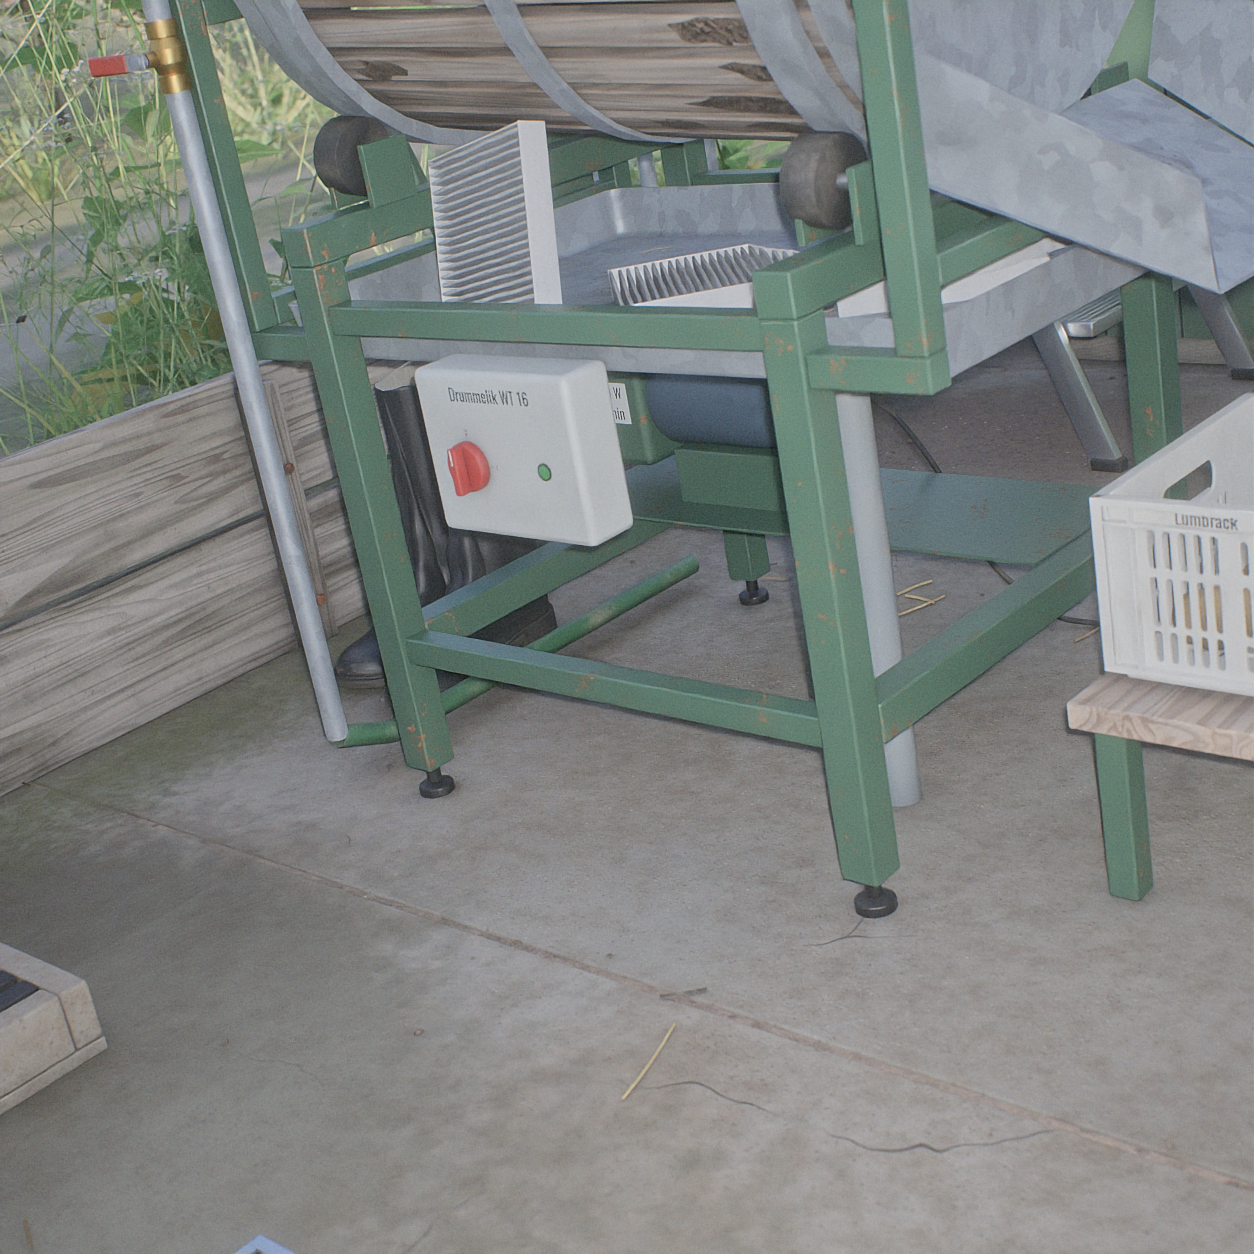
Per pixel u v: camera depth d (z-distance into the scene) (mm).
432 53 1873
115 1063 1781
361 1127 1620
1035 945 1700
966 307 1577
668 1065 1628
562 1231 1454
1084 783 1957
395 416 2508
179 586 2557
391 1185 1540
